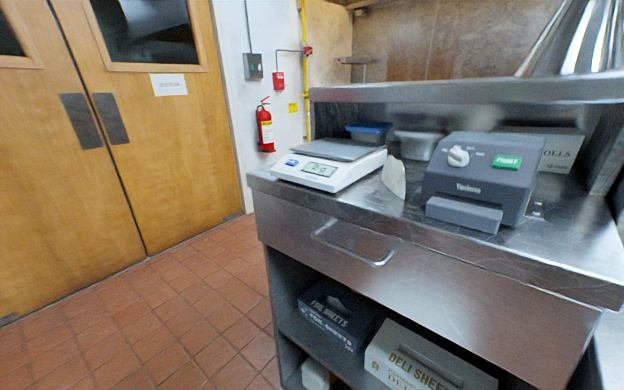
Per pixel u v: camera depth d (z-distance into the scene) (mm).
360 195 518
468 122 777
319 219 562
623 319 396
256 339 1414
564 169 573
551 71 468
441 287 430
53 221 1633
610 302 303
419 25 2889
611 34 441
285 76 2704
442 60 2858
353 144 660
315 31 2881
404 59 3087
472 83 527
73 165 1637
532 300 354
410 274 460
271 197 646
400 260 463
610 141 463
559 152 568
